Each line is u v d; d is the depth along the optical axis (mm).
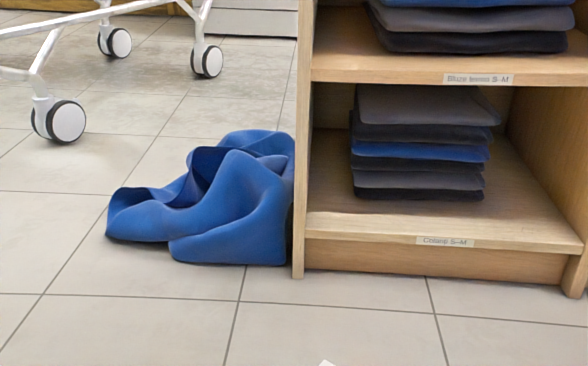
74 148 1303
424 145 855
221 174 905
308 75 713
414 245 873
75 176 1182
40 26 1210
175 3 2499
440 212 889
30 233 995
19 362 739
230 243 867
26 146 1306
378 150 855
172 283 874
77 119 1322
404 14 729
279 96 1649
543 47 748
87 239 979
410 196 898
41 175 1184
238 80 1774
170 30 2322
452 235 831
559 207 900
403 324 802
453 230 843
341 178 986
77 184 1152
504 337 787
